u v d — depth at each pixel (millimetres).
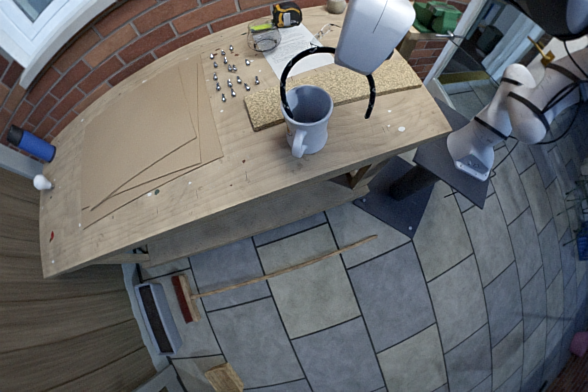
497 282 1088
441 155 642
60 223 438
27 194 479
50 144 483
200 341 1109
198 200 434
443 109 687
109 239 420
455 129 665
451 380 930
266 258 1231
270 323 1136
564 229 1095
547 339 829
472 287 1104
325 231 1254
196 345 1101
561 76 170
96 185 436
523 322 957
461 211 1236
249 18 577
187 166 438
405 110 466
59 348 376
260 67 514
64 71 361
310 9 582
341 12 561
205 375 954
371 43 135
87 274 775
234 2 496
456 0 576
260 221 1056
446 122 456
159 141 451
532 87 272
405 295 1136
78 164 484
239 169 445
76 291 655
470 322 1040
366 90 462
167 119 466
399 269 1178
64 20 231
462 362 961
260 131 465
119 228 426
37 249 487
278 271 1181
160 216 429
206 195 435
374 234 1236
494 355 927
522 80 291
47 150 463
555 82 191
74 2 216
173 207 432
